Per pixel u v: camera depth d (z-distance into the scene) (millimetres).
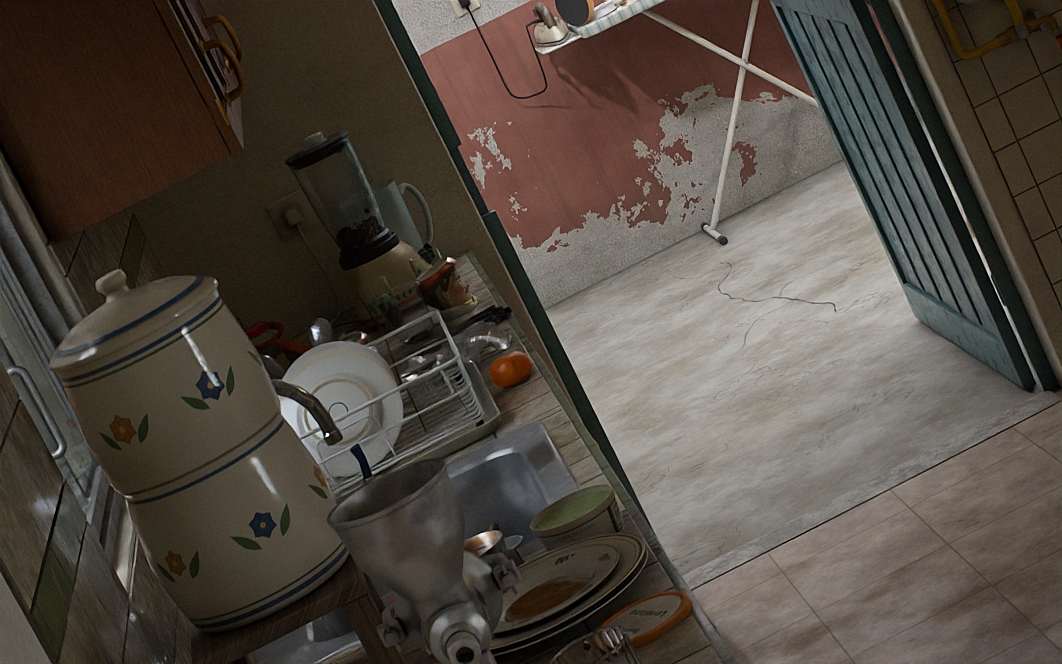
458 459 3795
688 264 8454
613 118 8742
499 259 5378
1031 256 5508
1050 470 5223
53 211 3863
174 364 2857
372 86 5283
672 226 8833
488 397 4026
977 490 5313
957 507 5277
